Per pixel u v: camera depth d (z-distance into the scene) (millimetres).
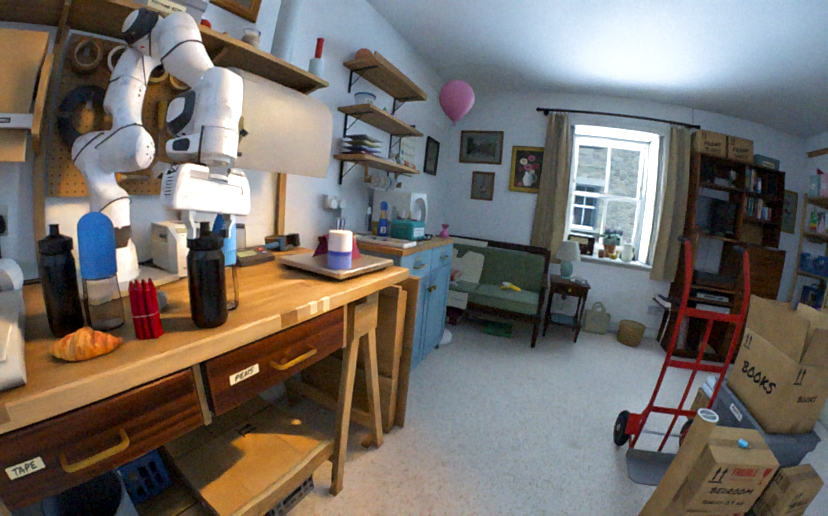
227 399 477
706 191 2251
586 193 3137
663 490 652
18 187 393
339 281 885
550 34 1777
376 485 1032
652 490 896
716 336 2074
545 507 922
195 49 494
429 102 2748
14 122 253
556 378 1948
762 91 1344
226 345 473
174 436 369
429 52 2349
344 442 974
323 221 1705
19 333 214
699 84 1738
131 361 321
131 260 600
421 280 1729
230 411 969
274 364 569
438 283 2028
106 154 488
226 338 472
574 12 1453
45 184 476
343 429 959
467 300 2640
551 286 2615
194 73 525
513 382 1897
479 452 1260
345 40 1561
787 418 553
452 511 926
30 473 127
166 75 704
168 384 368
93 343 291
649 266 2568
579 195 3190
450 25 1883
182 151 408
